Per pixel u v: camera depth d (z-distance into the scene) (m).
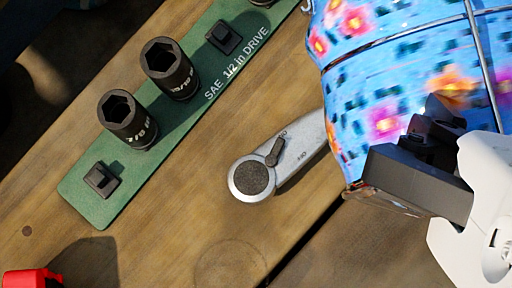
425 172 0.361
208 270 0.932
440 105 0.432
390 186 0.369
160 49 0.906
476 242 0.336
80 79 1.540
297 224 0.929
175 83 0.901
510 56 0.450
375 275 0.910
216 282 0.929
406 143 0.387
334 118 0.496
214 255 0.934
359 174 0.489
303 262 0.922
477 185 0.347
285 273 0.922
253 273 0.926
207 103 0.960
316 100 0.950
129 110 0.924
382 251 0.913
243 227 0.936
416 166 0.366
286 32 0.968
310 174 0.937
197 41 0.974
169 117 0.962
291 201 0.934
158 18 0.990
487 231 0.331
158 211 0.950
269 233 0.931
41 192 0.971
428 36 0.457
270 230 0.931
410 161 0.370
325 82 0.506
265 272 0.925
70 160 0.974
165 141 0.958
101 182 0.942
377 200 0.496
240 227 0.936
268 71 0.963
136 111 0.878
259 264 0.926
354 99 0.478
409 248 0.910
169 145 0.957
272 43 0.968
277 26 0.966
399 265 0.908
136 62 0.984
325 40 0.493
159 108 0.966
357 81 0.477
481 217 0.337
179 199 0.950
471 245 0.340
